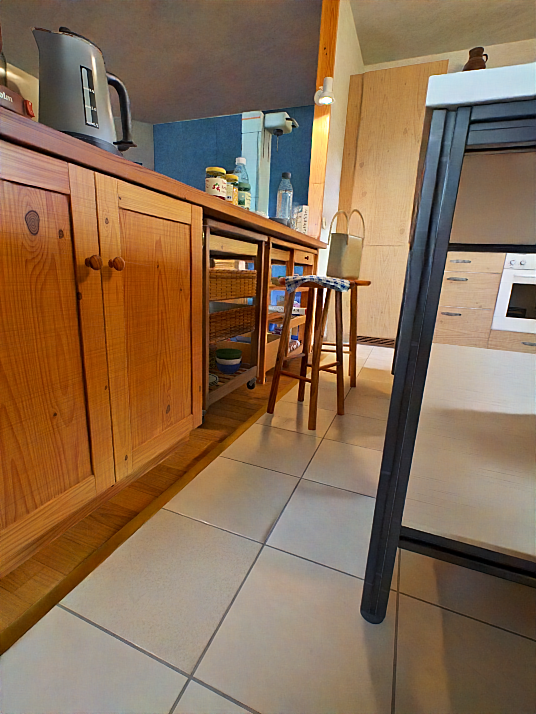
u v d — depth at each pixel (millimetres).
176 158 4762
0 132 529
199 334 1140
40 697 507
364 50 2990
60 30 707
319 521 897
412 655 590
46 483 702
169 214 924
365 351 2956
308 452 1240
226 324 1470
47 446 693
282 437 1342
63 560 741
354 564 769
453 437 887
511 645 614
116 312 801
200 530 845
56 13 2735
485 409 1094
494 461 778
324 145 2423
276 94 3809
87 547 778
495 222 1244
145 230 860
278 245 1949
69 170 649
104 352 785
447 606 681
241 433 1355
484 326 2771
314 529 868
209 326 1342
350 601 681
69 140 630
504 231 1448
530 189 790
